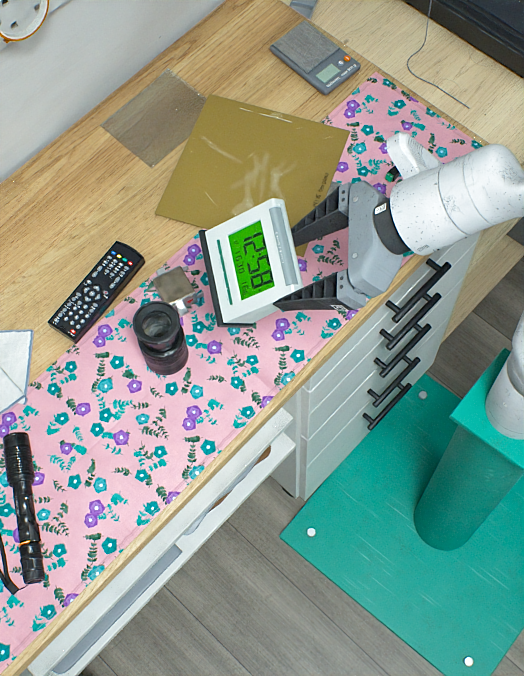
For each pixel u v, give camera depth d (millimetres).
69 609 1093
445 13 1487
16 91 1277
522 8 1478
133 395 1204
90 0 1273
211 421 1185
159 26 1428
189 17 1472
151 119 1393
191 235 1305
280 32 1457
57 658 1318
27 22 1179
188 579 1891
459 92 1469
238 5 1484
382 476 1954
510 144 1423
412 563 1875
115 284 1253
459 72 1486
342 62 1403
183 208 1320
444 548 1865
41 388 1213
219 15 1476
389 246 862
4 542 1129
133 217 1321
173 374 1215
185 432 1180
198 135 1373
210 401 1197
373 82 1407
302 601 1864
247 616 1855
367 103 1391
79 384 1214
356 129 1371
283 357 1219
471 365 2067
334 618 1848
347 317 1241
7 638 1081
